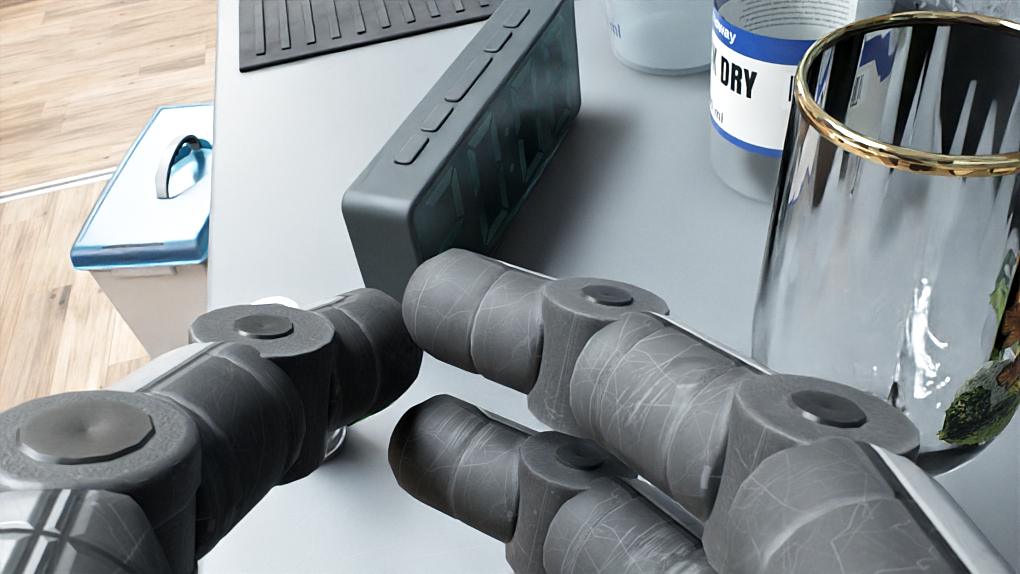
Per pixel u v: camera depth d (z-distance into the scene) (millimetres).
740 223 354
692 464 92
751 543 78
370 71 477
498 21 370
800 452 81
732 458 89
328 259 368
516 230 367
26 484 78
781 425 85
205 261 1415
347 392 123
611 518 110
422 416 131
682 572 101
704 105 417
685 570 102
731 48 328
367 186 296
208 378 102
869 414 89
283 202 401
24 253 1887
